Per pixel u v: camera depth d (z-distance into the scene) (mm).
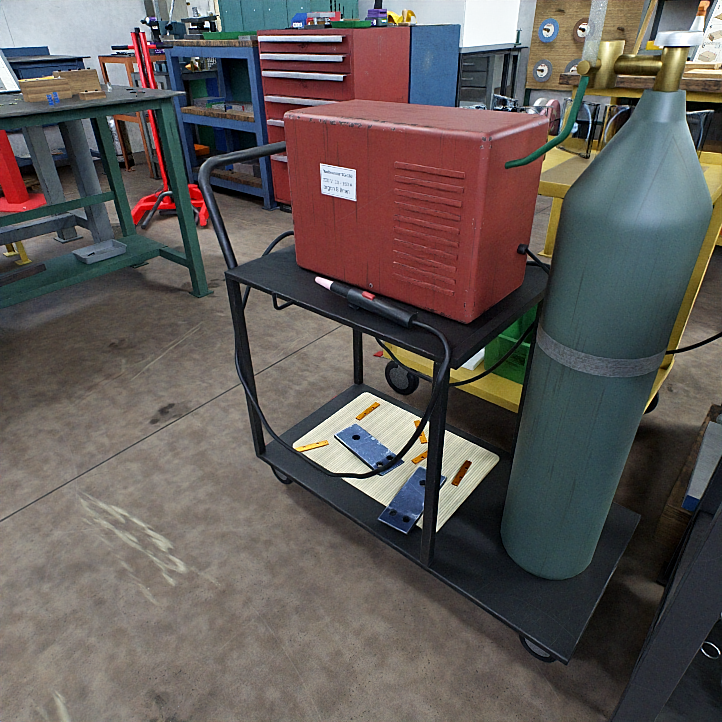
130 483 1399
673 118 607
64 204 2322
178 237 3020
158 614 1086
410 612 1078
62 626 1068
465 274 792
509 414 1609
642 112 620
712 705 742
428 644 1022
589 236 661
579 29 4350
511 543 1012
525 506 938
